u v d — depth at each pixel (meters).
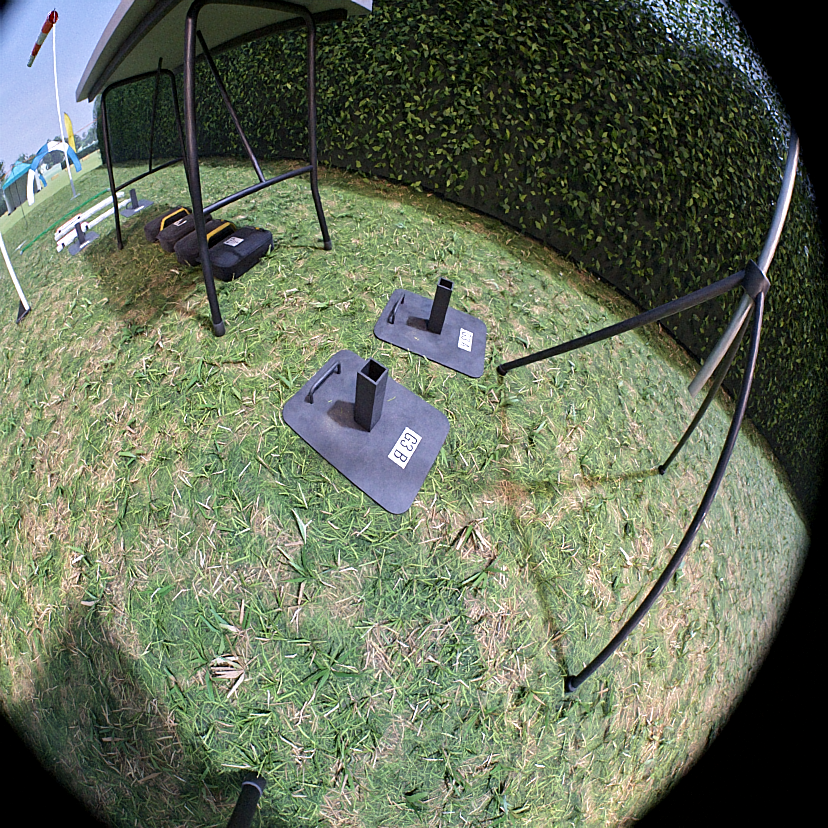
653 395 0.650
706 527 0.326
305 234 1.044
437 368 0.652
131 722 0.130
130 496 0.374
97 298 0.729
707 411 0.634
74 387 0.486
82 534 0.294
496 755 0.174
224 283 0.803
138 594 0.274
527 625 0.310
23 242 1.381
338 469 0.473
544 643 0.284
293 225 1.064
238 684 0.231
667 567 0.173
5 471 0.265
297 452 0.490
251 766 0.151
